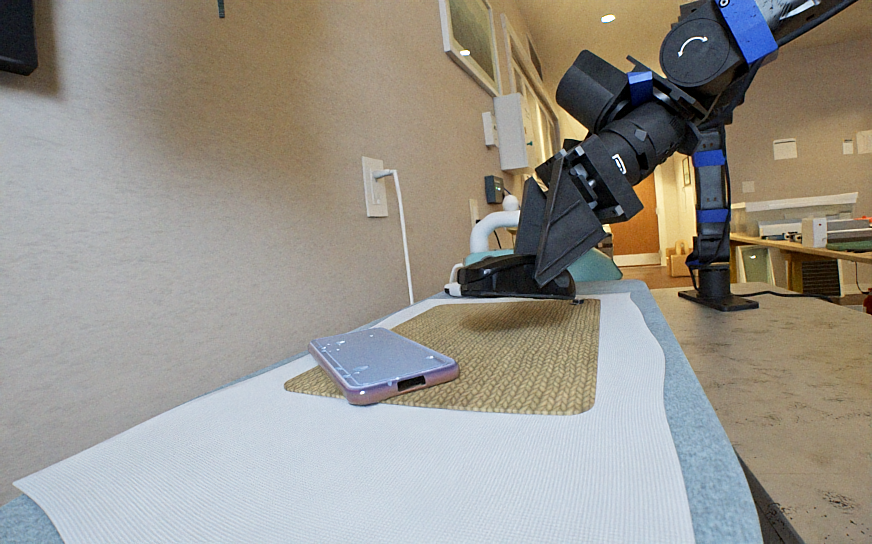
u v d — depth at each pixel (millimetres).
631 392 208
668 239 6885
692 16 292
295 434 202
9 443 255
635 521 114
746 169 3682
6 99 264
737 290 815
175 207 399
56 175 296
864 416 282
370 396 229
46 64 288
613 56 3462
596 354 271
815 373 373
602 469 144
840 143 3304
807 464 242
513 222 718
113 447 192
